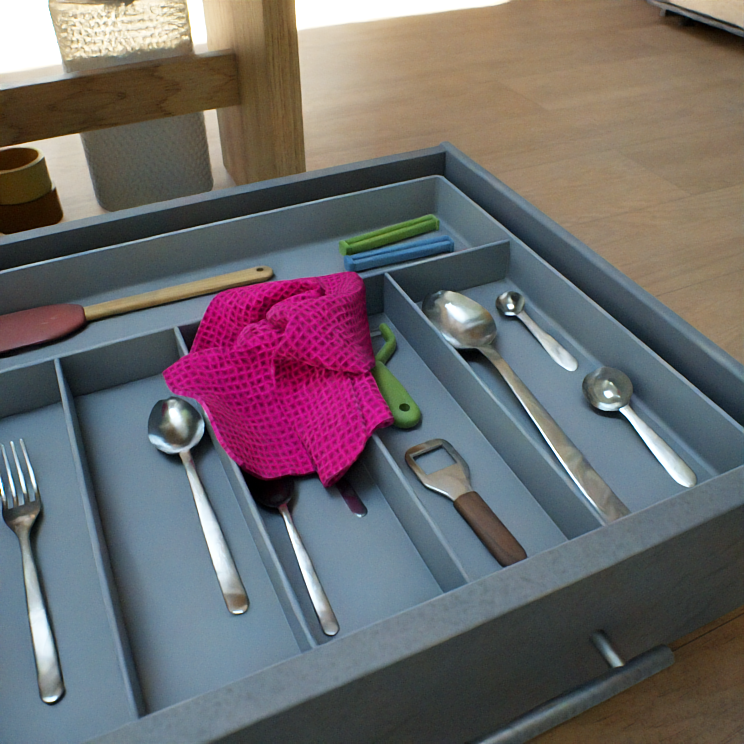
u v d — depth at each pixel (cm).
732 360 50.1
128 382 58.4
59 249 65.6
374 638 32.2
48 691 38.7
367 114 138.3
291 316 50.1
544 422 53.2
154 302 65.8
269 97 86.9
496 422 51.1
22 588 43.9
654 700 52.8
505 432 50.3
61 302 66.4
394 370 59.3
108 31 90.5
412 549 46.1
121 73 90.8
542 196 112.7
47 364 54.2
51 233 64.5
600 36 177.3
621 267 97.2
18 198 101.3
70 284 65.8
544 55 165.6
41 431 54.2
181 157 104.2
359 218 74.9
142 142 100.0
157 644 41.2
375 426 47.3
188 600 43.4
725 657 55.2
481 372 59.1
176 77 93.9
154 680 39.5
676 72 157.3
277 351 50.2
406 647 31.9
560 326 63.3
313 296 55.0
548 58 163.9
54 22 92.9
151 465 51.6
